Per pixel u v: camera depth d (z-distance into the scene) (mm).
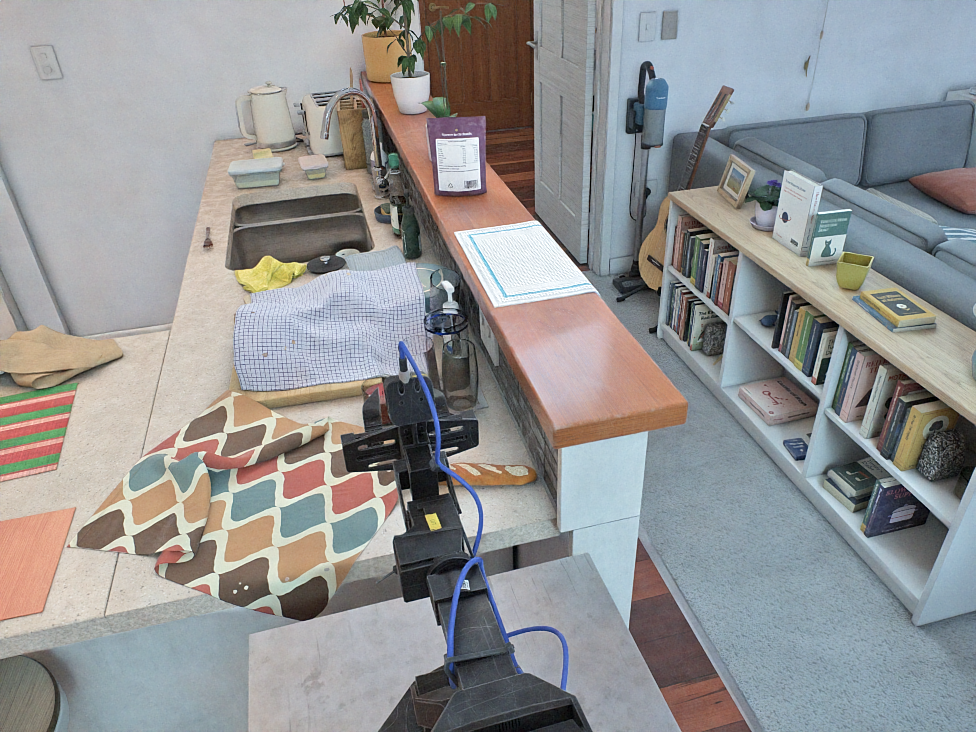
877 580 2134
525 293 1306
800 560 2207
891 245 2344
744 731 1769
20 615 1022
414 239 1953
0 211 2951
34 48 2729
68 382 1528
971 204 3179
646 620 2047
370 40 2767
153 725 1604
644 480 2530
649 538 2304
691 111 3530
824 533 2295
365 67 3060
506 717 477
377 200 2380
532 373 1094
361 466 801
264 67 2964
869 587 2114
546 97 4121
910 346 1930
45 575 1082
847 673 1888
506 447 1295
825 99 3677
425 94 2393
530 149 5832
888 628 1996
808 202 2324
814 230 2289
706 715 1807
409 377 719
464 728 472
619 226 3761
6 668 1300
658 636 2002
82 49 2776
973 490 1729
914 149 3586
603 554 1169
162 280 3313
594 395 1040
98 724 1559
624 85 3379
